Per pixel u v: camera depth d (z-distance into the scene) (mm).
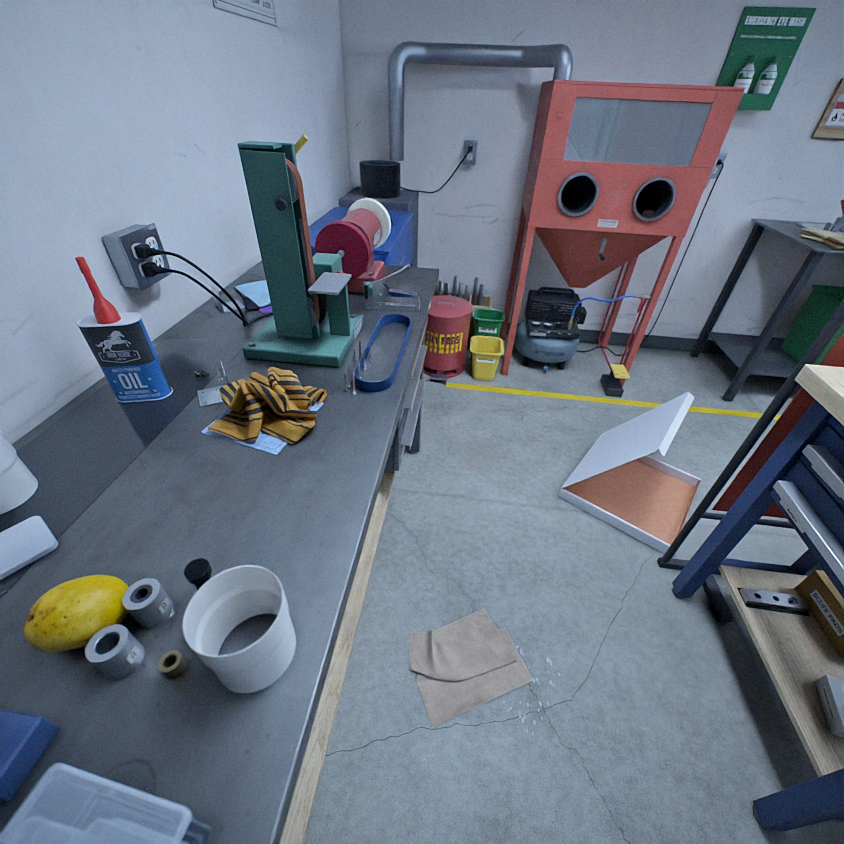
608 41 1970
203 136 1142
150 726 413
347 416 811
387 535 1618
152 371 797
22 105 691
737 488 1274
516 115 2188
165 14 967
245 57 1296
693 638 1347
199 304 1201
